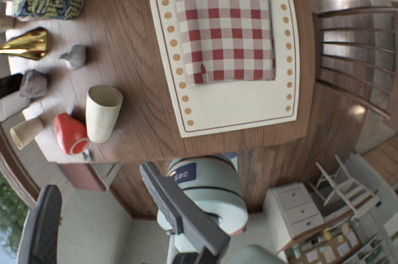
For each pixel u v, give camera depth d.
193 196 0.388
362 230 0.696
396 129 0.148
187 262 0.272
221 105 0.287
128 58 0.250
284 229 1.023
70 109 0.304
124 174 1.486
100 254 0.993
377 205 0.573
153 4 0.198
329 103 1.008
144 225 1.778
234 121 0.303
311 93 0.266
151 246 1.464
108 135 0.288
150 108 0.300
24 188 0.490
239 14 0.200
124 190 1.638
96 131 0.254
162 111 0.302
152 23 0.219
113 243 1.273
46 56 0.230
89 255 0.849
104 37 0.227
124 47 0.240
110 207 1.475
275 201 1.305
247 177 1.441
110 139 0.342
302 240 0.872
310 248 0.954
